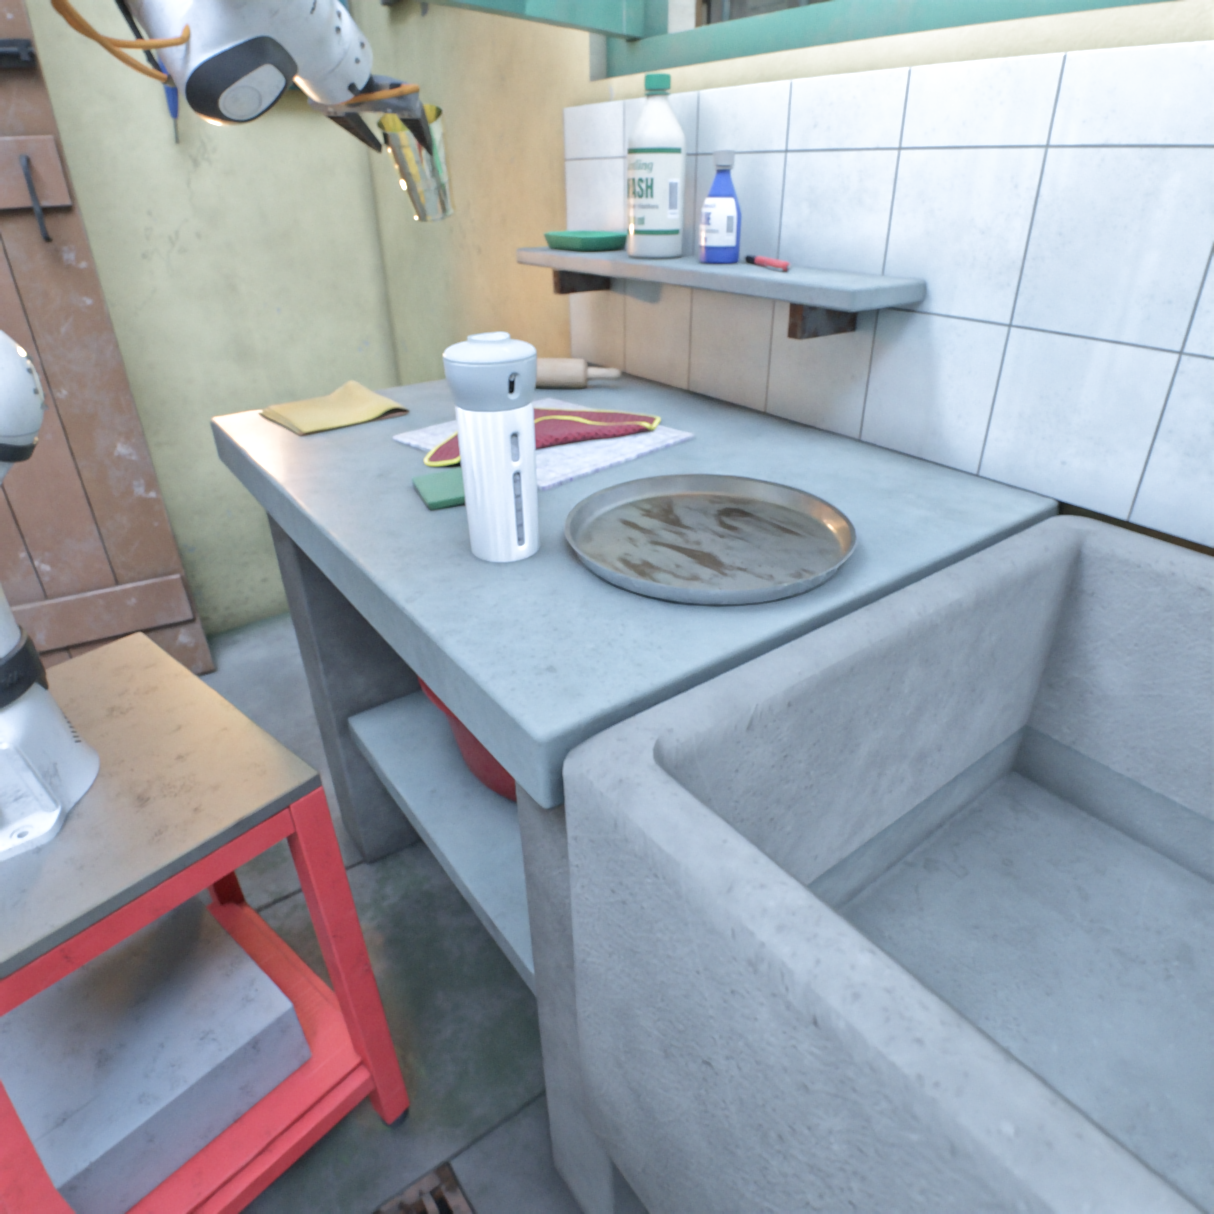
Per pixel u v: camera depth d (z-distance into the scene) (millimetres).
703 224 883
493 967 1138
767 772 492
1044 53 634
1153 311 618
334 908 738
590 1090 553
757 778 487
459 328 1648
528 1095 974
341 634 1108
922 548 639
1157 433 643
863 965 301
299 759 689
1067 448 708
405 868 1305
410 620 554
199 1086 749
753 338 977
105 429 1503
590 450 858
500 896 872
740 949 325
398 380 2011
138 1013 804
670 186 918
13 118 1238
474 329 1596
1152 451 651
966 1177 250
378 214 1808
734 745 456
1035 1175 238
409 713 1173
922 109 718
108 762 685
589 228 1172
